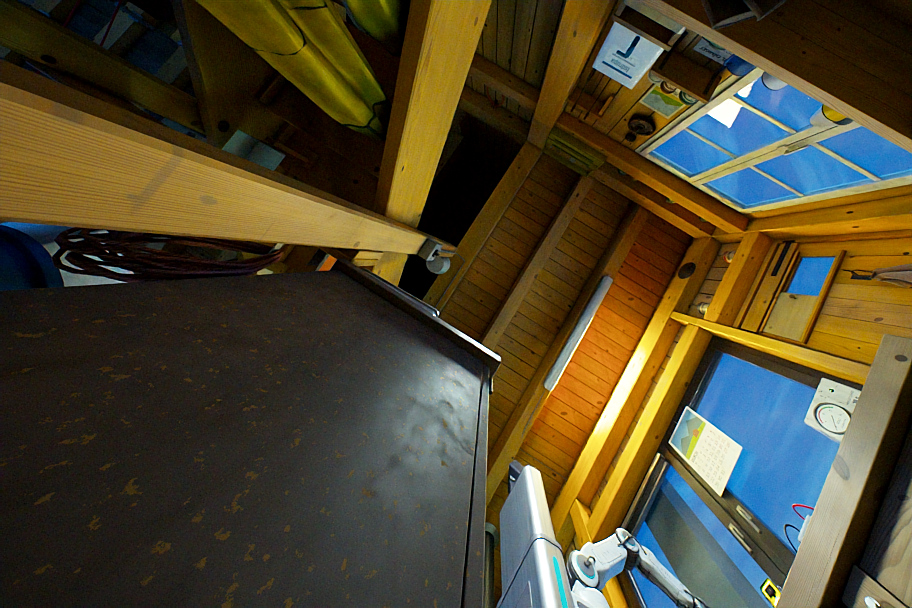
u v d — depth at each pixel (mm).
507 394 2635
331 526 171
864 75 739
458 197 5369
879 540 598
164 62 2543
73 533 118
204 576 127
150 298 251
